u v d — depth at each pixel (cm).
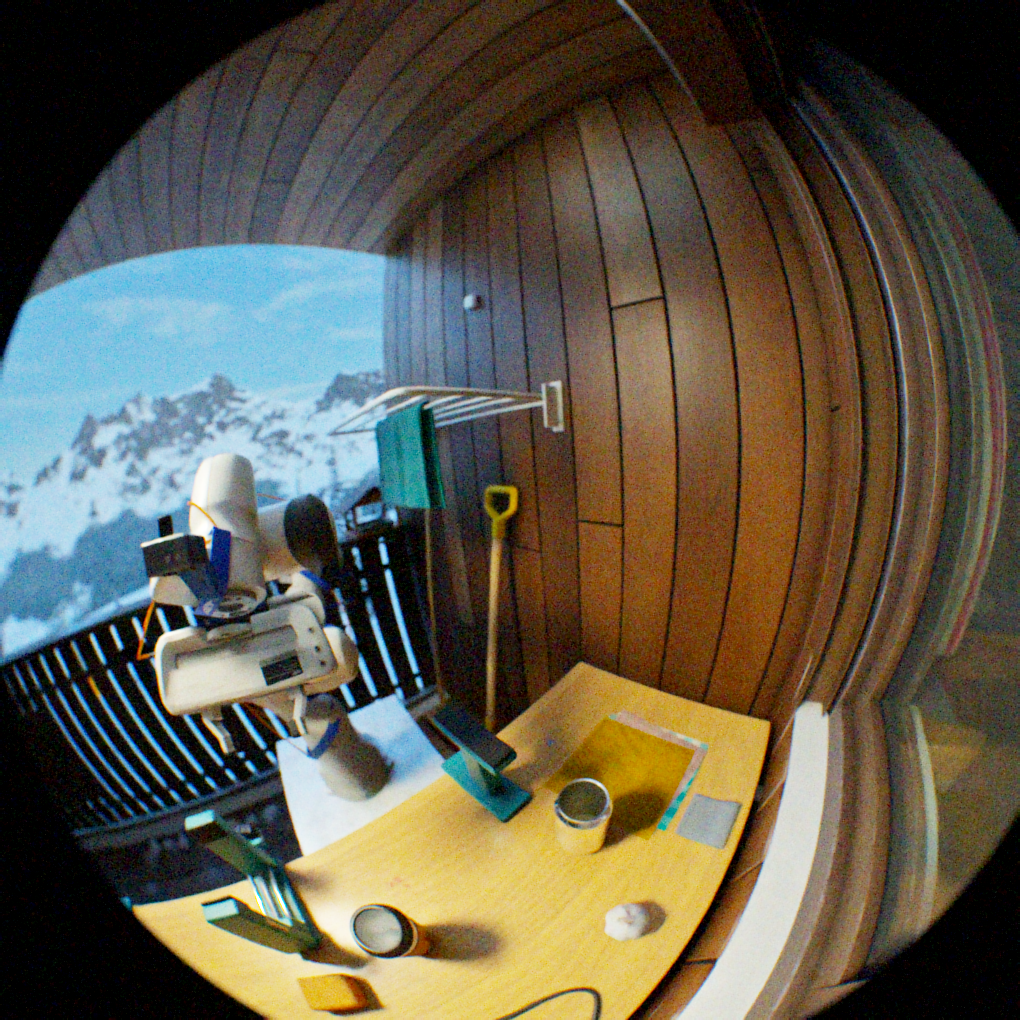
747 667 55.4
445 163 59.6
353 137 34.7
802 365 37.6
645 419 60.0
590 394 66.5
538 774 39.4
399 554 141.8
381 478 85.2
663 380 55.3
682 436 55.9
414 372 110.5
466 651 133.4
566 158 47.5
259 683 18.3
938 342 9.9
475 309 82.3
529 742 45.9
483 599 112.9
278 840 55.8
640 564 68.7
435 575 133.8
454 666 147.3
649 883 19.7
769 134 13.4
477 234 73.7
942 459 13.3
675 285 47.2
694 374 51.0
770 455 45.7
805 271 30.3
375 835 26.2
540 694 105.5
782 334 37.9
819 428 38.4
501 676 119.5
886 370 19.6
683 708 48.8
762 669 53.0
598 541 74.8
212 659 16.7
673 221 41.6
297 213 58.5
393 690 141.7
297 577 59.1
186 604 17.3
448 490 111.1
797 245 28.9
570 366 67.8
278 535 29.8
